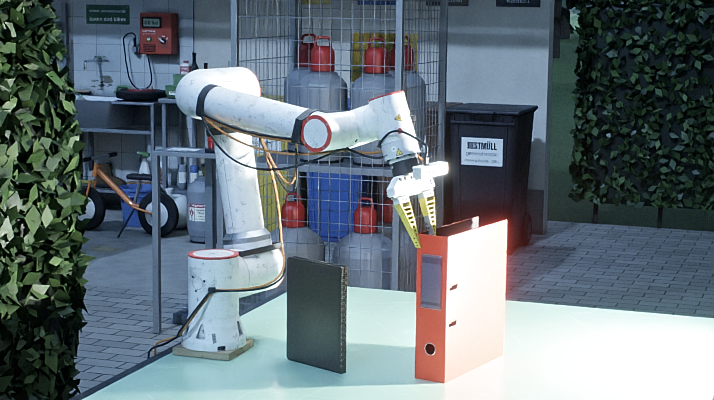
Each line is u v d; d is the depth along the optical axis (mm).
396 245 5928
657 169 9338
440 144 6510
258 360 3081
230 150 3193
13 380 3893
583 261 8268
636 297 7287
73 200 4193
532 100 9098
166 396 2797
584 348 3223
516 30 9072
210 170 6437
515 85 9124
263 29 9682
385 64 6022
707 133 9167
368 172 5958
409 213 2908
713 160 9205
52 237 4092
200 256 3088
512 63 9111
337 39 9505
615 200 9405
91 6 10107
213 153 6201
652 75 9206
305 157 6154
